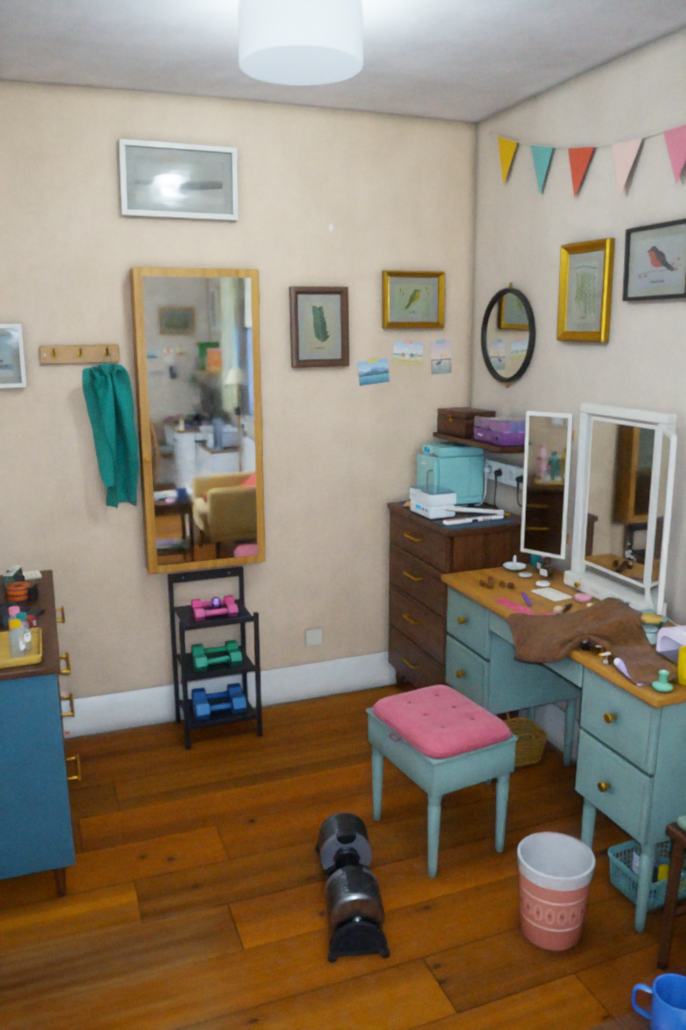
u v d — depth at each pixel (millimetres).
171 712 3523
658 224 2506
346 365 3485
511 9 2245
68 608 3288
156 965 2131
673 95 2424
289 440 3488
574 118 2879
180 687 3519
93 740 3359
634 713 2141
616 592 2729
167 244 3146
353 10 1986
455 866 2543
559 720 3254
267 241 3284
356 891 2183
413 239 3509
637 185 2611
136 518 3317
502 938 2226
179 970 2114
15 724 2209
